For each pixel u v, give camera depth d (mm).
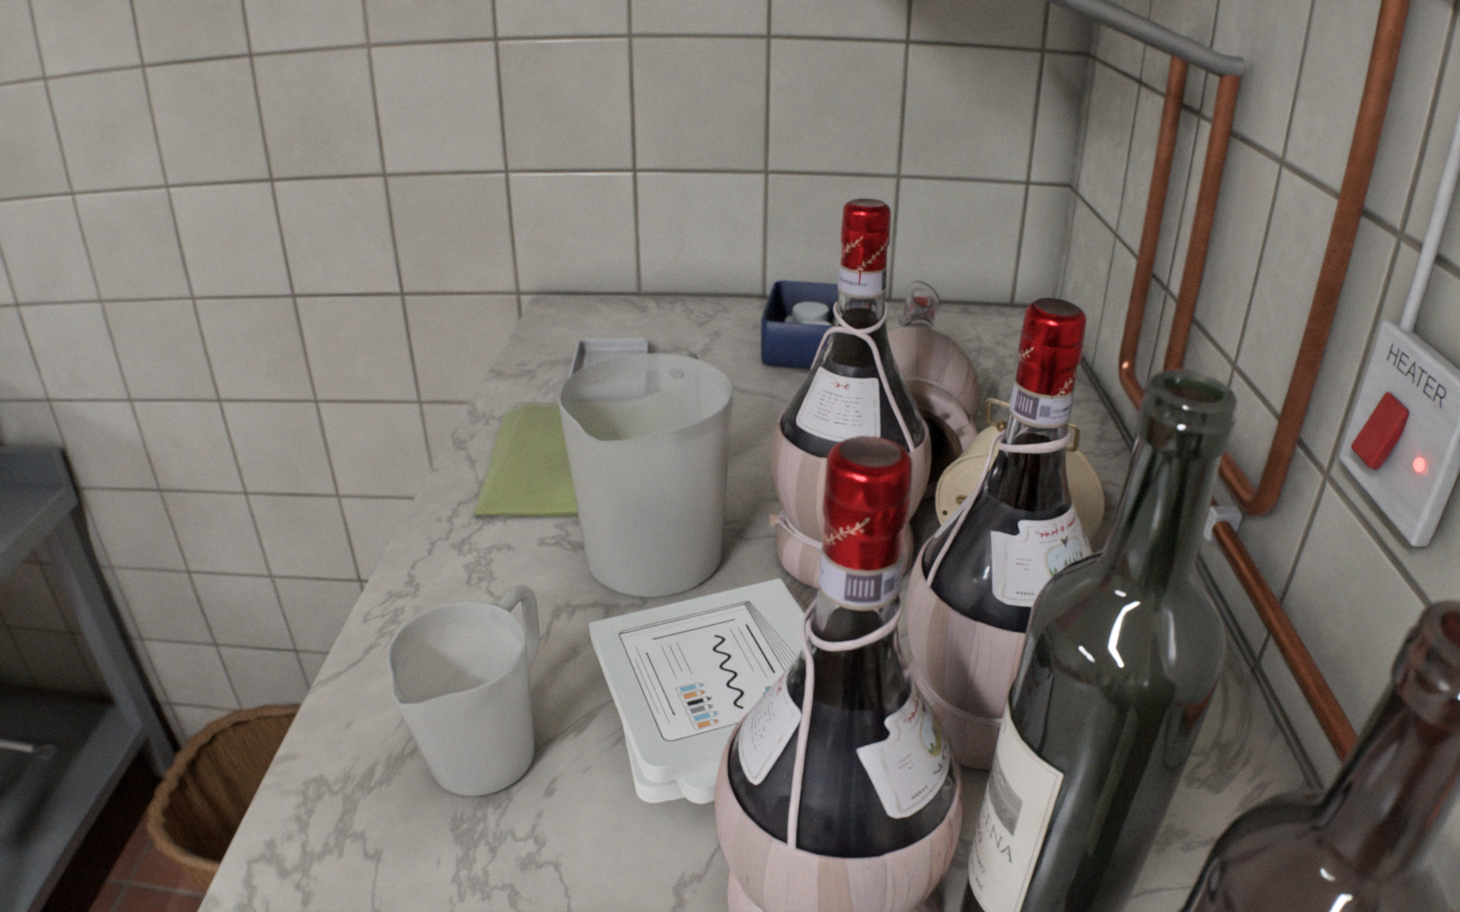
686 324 1085
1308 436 565
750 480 811
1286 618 561
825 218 1108
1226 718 581
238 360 1210
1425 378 424
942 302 1159
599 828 510
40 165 1063
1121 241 910
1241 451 658
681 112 1046
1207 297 716
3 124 1032
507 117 1049
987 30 991
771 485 805
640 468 609
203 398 1241
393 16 987
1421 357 427
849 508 330
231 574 1402
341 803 514
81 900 1363
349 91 1030
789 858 377
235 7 974
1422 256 429
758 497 790
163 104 1030
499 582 689
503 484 784
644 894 475
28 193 1082
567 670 614
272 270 1144
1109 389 947
